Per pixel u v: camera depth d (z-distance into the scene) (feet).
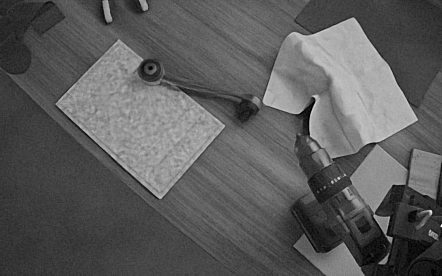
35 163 5.438
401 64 3.112
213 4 3.257
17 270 4.949
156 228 5.197
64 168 5.427
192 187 2.786
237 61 3.098
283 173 2.827
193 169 2.828
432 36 3.202
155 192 2.757
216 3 3.260
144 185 2.771
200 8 3.243
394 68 3.100
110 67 3.052
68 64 3.070
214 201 2.757
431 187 2.753
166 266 5.038
